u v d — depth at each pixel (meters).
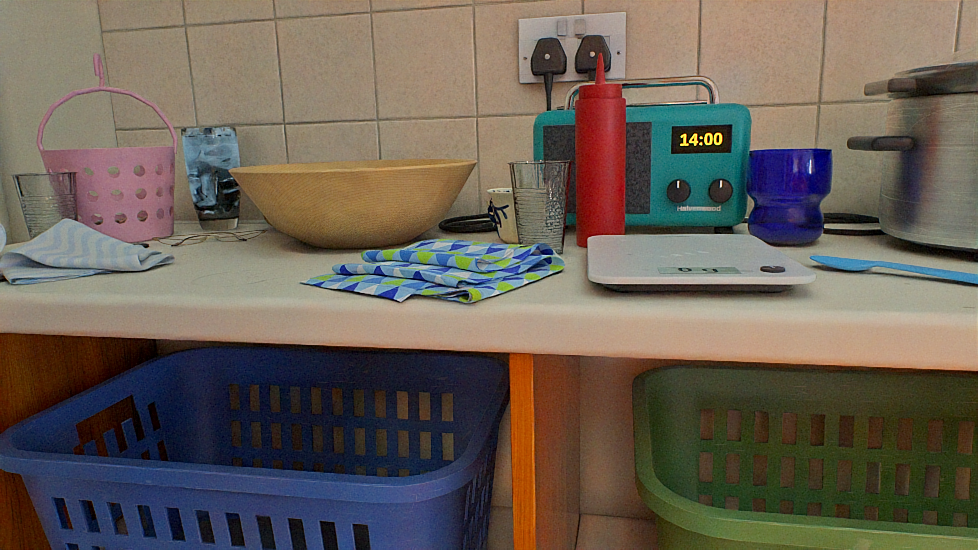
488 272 0.587
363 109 1.005
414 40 0.968
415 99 0.986
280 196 0.722
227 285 0.608
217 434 1.103
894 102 0.672
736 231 0.837
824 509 0.920
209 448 1.101
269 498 0.694
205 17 1.028
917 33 0.835
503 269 0.597
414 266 0.601
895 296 0.496
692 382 0.937
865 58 0.852
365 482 0.650
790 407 0.915
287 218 0.747
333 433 1.071
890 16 0.837
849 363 0.464
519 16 0.930
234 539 0.942
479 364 1.005
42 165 1.154
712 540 0.599
